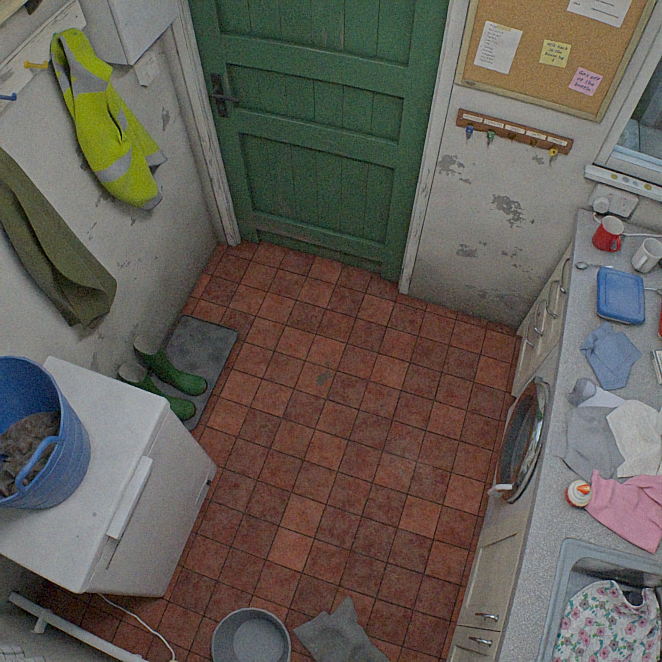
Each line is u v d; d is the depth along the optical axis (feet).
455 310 8.712
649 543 4.140
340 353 8.351
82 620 6.471
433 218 7.018
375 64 5.483
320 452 7.620
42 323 5.391
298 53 5.661
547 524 4.285
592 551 4.157
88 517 4.489
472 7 4.336
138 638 6.390
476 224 6.834
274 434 7.743
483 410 7.911
